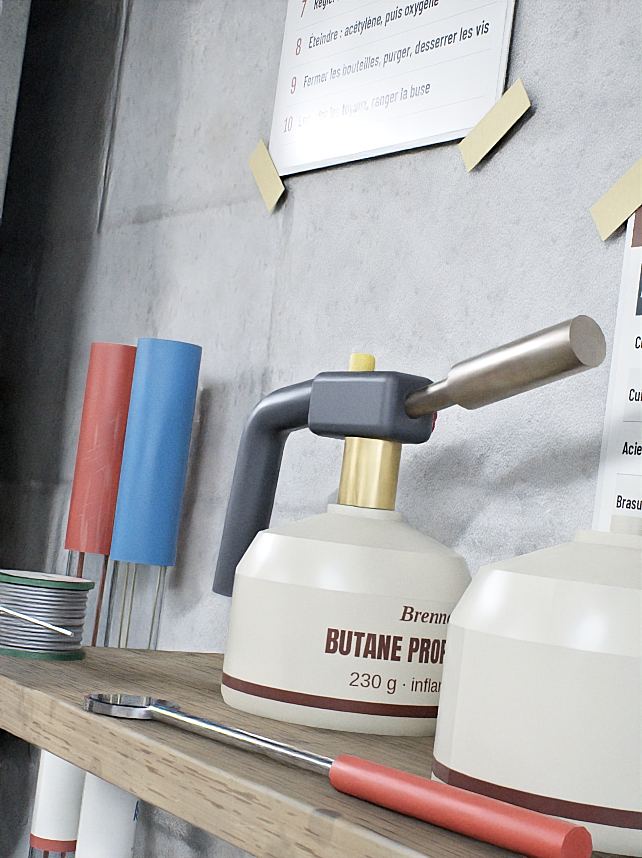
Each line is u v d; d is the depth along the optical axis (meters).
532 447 0.665
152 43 1.058
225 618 0.867
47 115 1.215
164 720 0.540
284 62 0.890
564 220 0.668
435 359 0.734
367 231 0.799
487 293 0.707
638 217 0.622
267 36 0.920
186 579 0.911
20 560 1.130
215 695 0.645
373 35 0.812
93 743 0.543
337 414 0.642
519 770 0.420
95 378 0.909
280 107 0.887
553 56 0.692
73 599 0.710
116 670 0.691
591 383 0.639
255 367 0.882
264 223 0.896
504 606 0.436
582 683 0.414
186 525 0.922
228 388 0.906
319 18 0.863
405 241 0.769
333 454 0.797
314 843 0.419
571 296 0.657
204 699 0.627
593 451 0.632
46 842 0.891
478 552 0.688
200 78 0.988
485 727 0.431
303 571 0.593
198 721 0.521
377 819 0.418
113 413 0.904
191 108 0.993
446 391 0.601
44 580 0.699
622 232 0.636
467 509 0.698
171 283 0.989
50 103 1.213
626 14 0.656
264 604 0.601
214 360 0.926
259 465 0.702
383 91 0.796
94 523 0.899
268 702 0.593
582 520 0.632
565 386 0.653
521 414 0.674
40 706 0.586
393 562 0.594
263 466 0.702
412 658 0.590
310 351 0.831
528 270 0.684
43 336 1.160
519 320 0.685
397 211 0.779
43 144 1.214
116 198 1.074
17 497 1.155
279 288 0.870
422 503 0.727
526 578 0.436
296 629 0.590
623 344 0.620
